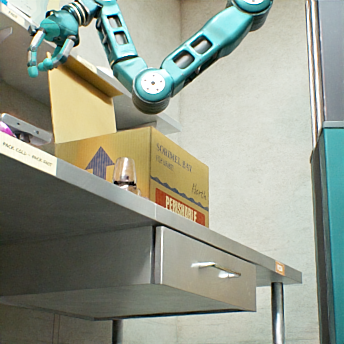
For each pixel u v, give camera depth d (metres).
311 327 2.785
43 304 1.957
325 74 1.580
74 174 1.345
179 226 1.668
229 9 1.707
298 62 3.151
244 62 3.297
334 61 1.589
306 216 2.927
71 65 2.142
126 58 1.650
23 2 2.497
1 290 1.793
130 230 1.643
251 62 3.277
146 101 1.618
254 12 1.711
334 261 1.434
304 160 3.002
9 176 1.293
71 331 2.461
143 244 1.614
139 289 1.696
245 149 3.163
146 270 1.590
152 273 1.590
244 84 3.263
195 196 2.008
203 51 1.683
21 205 1.476
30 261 1.771
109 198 1.435
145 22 3.246
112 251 1.652
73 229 1.666
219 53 1.704
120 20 1.688
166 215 1.623
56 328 2.395
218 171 3.202
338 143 1.513
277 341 2.242
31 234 1.719
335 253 1.439
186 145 3.330
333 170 1.494
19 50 2.139
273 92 3.173
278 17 3.272
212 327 3.000
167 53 3.387
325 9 1.632
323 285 1.535
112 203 1.454
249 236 3.032
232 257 1.898
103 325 2.626
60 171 1.310
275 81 3.183
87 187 1.375
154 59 3.267
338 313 1.401
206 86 3.368
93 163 1.875
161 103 1.631
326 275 1.484
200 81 3.394
